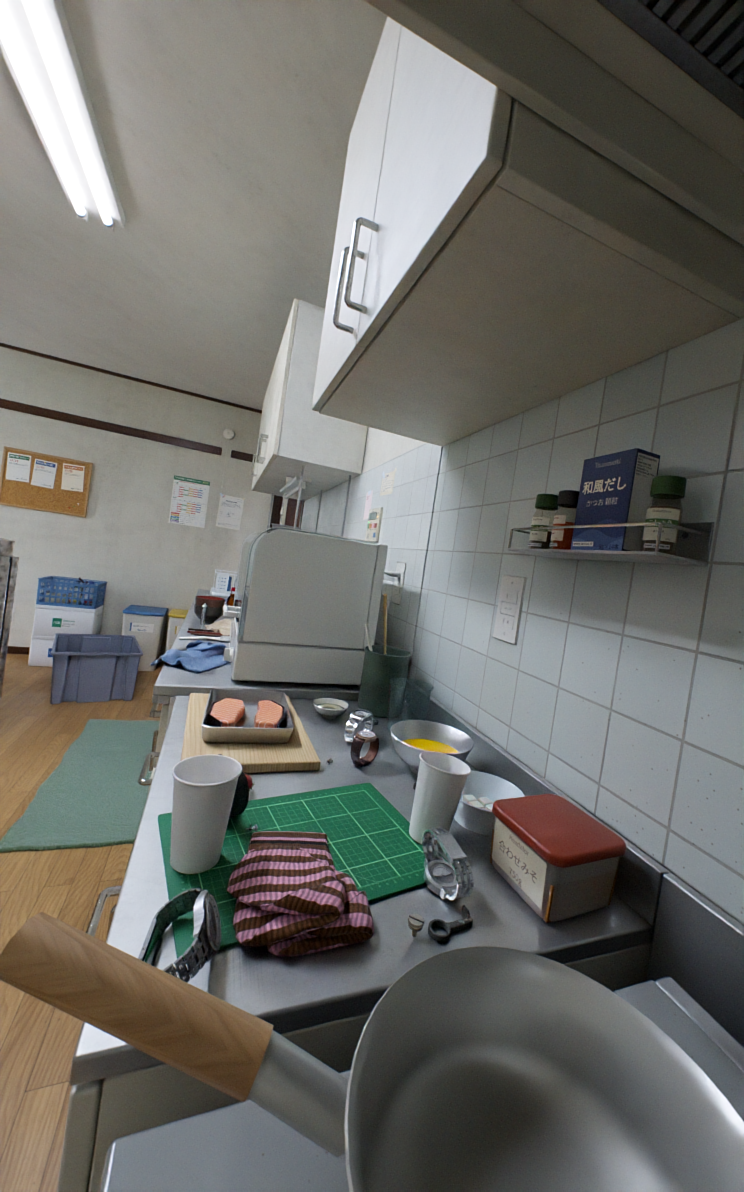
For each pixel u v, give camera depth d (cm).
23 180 174.2
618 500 55.0
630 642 58.2
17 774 199.5
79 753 223.2
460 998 27.7
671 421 56.8
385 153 67.7
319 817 59.8
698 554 51.1
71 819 173.3
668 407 57.4
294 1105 19.4
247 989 35.6
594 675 62.9
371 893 47.4
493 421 93.4
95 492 379.5
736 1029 40.9
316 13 106.5
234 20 110.4
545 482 77.9
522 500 83.3
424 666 111.6
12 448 355.5
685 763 49.8
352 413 101.7
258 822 56.7
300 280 211.7
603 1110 25.6
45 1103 89.3
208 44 116.6
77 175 161.7
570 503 63.9
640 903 50.8
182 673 107.9
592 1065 26.4
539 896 47.8
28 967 19.8
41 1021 103.7
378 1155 22.4
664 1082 23.9
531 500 80.8
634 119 38.6
